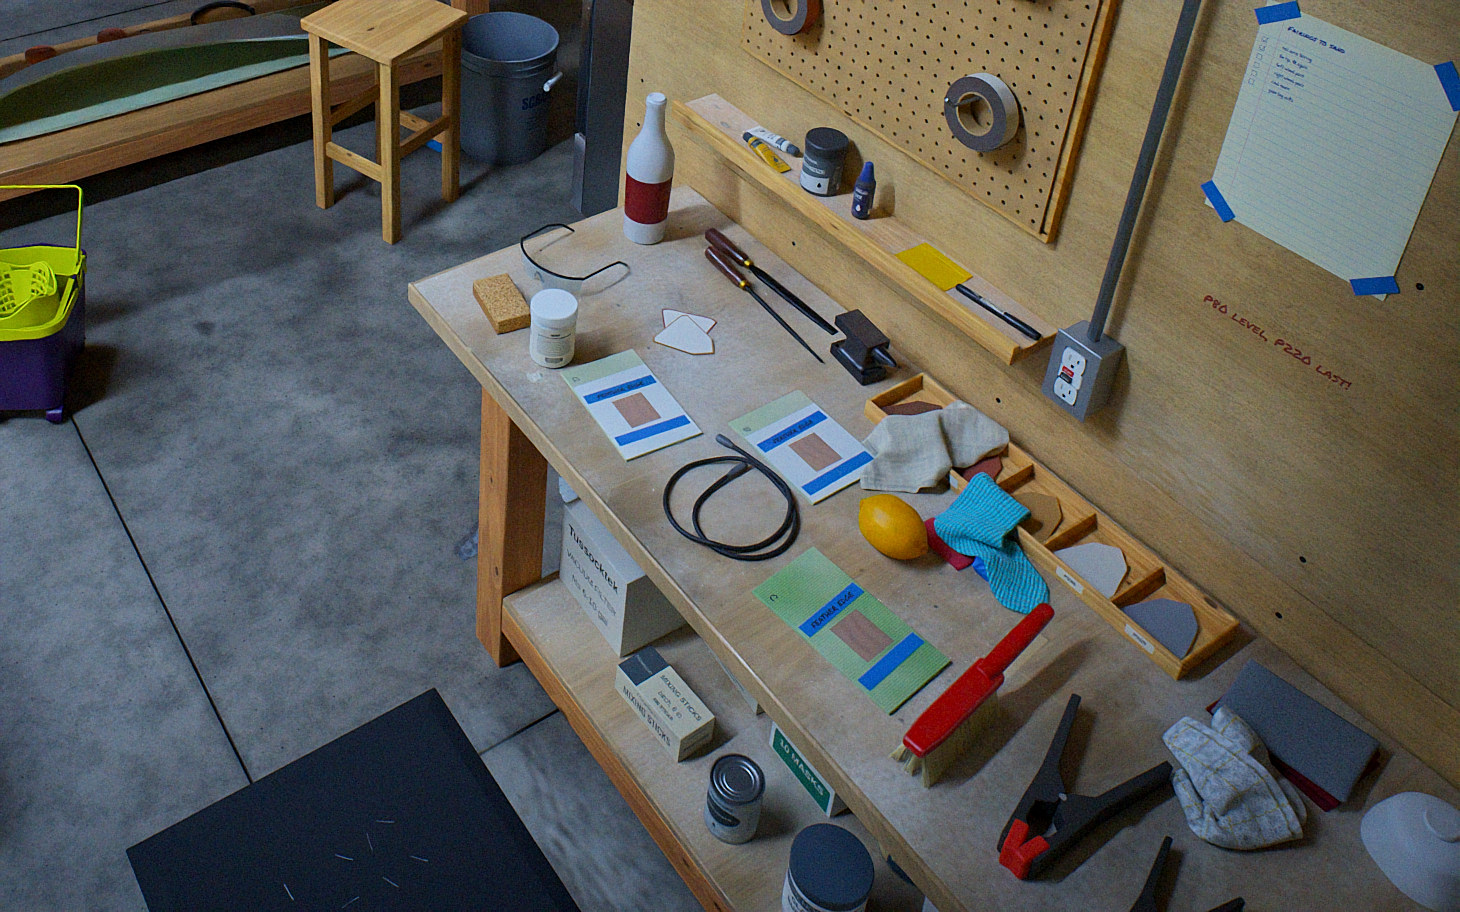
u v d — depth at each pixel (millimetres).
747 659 1722
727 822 2146
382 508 2996
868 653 1726
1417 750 1631
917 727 1580
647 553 1862
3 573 2826
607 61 3629
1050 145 1852
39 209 3914
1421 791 1590
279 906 2253
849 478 1979
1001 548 1851
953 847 1520
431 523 2963
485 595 2629
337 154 3825
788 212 2395
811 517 1921
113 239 3801
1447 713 1589
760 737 2328
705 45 2481
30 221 3864
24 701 2576
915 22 2006
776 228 2432
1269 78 1589
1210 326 1734
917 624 1772
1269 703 1658
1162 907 1469
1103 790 1582
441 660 2672
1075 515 1927
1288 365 1655
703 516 1919
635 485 1965
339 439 3170
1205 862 1512
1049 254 1925
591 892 2295
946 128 2004
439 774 2457
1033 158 1881
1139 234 1791
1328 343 1606
